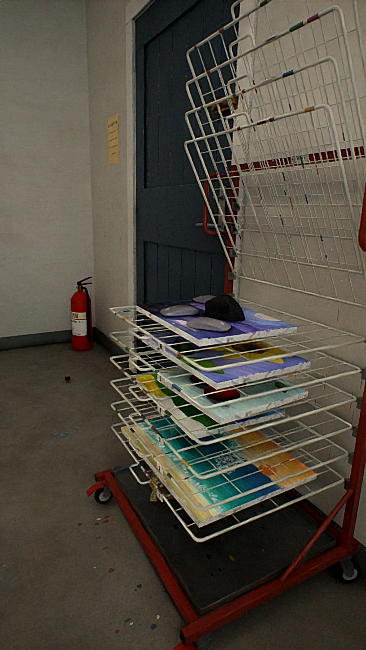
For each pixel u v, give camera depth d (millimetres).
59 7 2808
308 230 1305
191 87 1830
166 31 1969
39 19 2769
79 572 1240
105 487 1506
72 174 3115
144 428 1089
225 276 1568
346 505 1165
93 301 3445
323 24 1173
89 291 3407
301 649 1037
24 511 1483
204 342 963
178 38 1881
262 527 1258
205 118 1761
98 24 2703
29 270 3134
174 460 1207
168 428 1257
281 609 1140
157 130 2159
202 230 1855
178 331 1049
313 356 1344
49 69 2870
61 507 1508
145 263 2479
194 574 1088
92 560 1283
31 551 1311
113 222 2855
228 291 1567
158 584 1207
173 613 1121
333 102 1172
